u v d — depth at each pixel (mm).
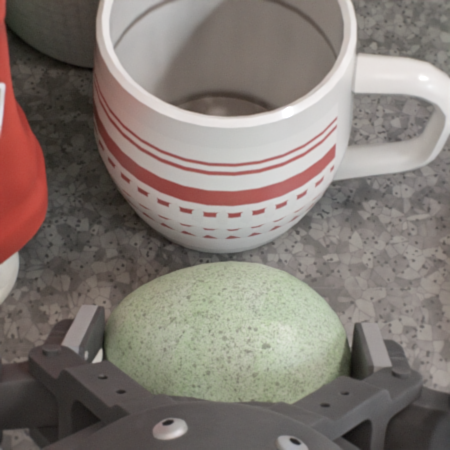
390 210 358
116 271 342
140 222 353
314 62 341
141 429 163
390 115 380
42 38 378
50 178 361
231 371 266
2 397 244
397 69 292
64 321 287
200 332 270
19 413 247
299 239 351
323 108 279
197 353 269
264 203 300
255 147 276
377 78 292
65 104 379
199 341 269
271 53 355
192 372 269
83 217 353
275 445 158
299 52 346
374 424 228
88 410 232
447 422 241
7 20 389
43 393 247
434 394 250
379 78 292
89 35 366
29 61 389
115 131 294
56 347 251
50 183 360
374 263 347
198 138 273
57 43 375
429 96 293
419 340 332
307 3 318
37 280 340
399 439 247
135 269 343
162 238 350
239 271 284
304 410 209
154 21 334
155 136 279
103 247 347
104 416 213
